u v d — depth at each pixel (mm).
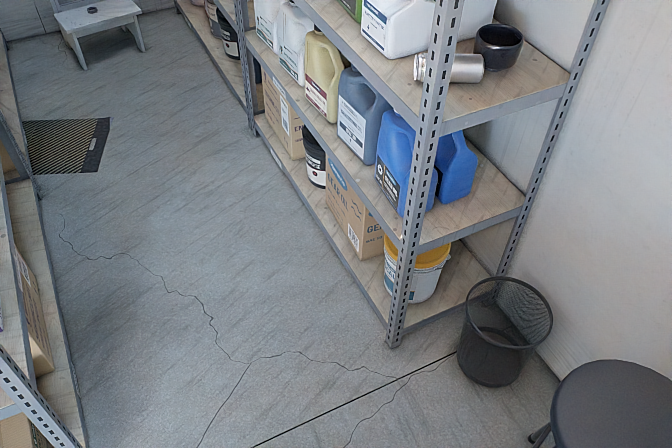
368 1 1413
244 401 1822
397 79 1382
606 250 1500
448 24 1082
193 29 3245
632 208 1377
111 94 2944
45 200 2421
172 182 2504
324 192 2329
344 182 1996
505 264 1908
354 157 1832
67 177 2518
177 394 1836
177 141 2694
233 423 1773
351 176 1775
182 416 1786
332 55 1821
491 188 1741
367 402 1824
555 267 1712
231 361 1917
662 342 1428
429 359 1931
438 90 1192
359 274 2046
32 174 2413
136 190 2468
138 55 3199
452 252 2120
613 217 1441
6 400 1265
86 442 1641
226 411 1799
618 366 1256
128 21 3064
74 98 2917
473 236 2077
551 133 1497
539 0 1430
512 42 1406
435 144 1309
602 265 1531
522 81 1382
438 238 1604
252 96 2598
